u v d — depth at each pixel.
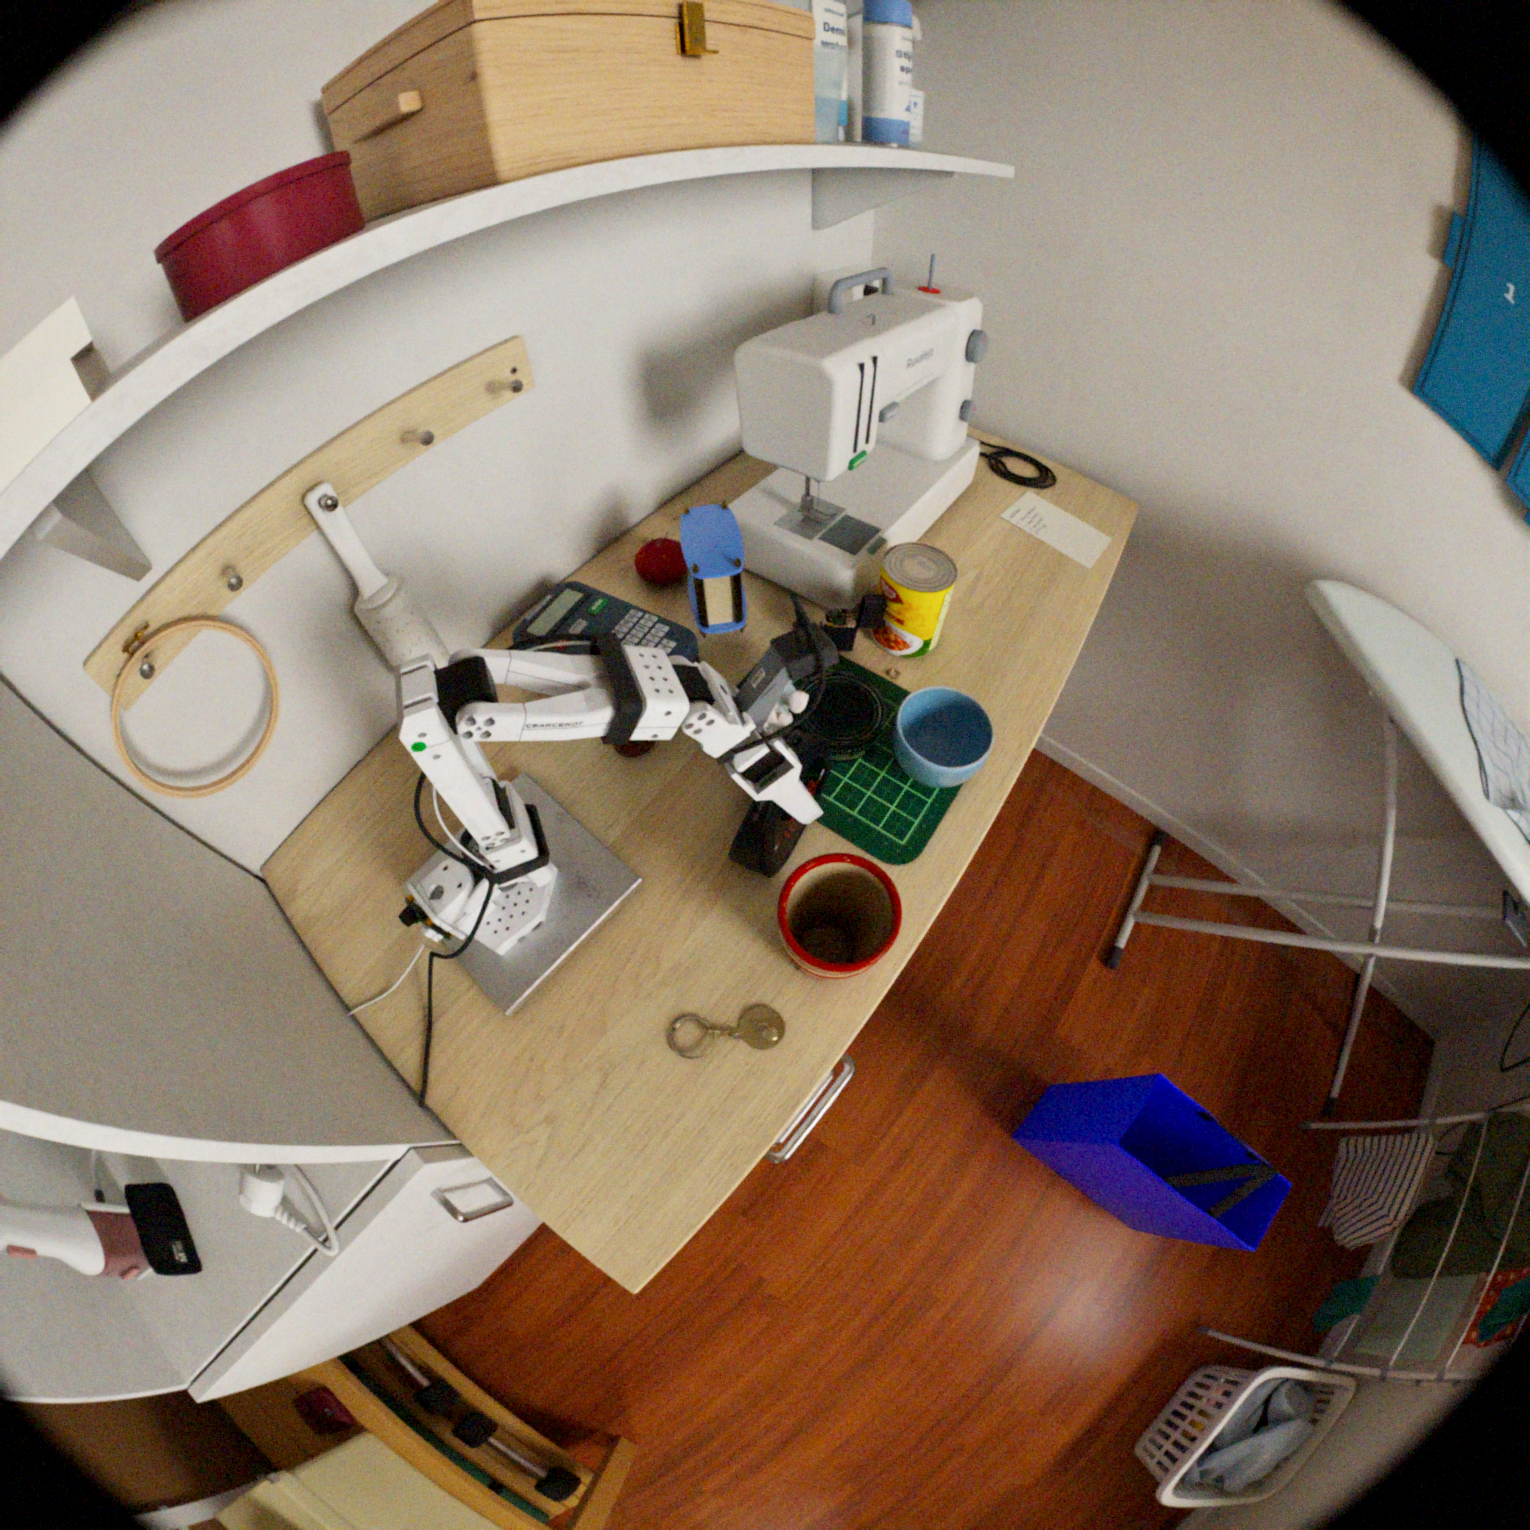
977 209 0.615
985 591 0.681
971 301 0.546
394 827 0.547
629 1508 0.516
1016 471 0.827
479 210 0.180
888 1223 0.908
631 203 0.441
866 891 0.413
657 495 0.773
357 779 0.578
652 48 0.168
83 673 0.279
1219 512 0.732
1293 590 0.709
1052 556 0.717
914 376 0.541
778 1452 0.621
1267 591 0.751
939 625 0.597
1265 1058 0.959
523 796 0.544
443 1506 0.263
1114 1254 0.795
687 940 0.484
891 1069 1.074
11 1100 0.069
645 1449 0.627
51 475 0.099
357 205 0.173
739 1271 0.871
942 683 0.610
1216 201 0.368
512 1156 0.390
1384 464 0.445
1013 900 1.240
